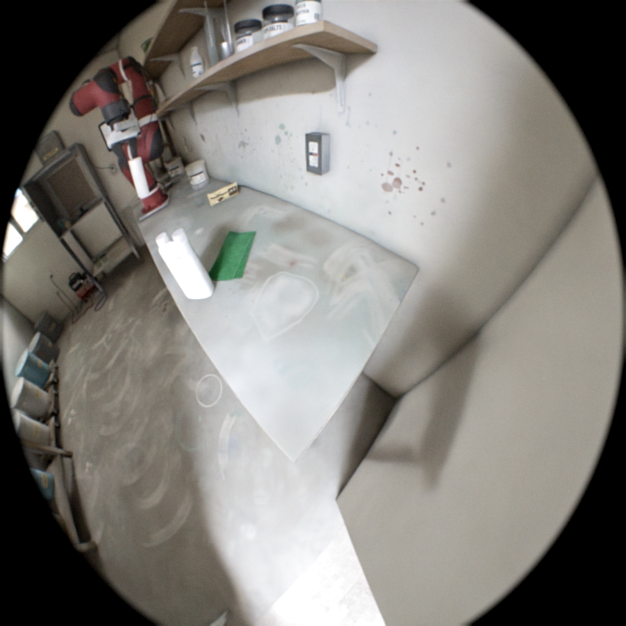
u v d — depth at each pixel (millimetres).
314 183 640
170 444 1006
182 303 494
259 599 541
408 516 295
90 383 1174
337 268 544
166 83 735
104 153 1332
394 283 510
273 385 372
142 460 915
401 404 990
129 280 1935
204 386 1246
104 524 589
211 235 674
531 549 59
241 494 885
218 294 506
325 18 239
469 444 275
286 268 549
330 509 847
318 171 546
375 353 1034
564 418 106
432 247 485
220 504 841
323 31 167
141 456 929
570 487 60
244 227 685
